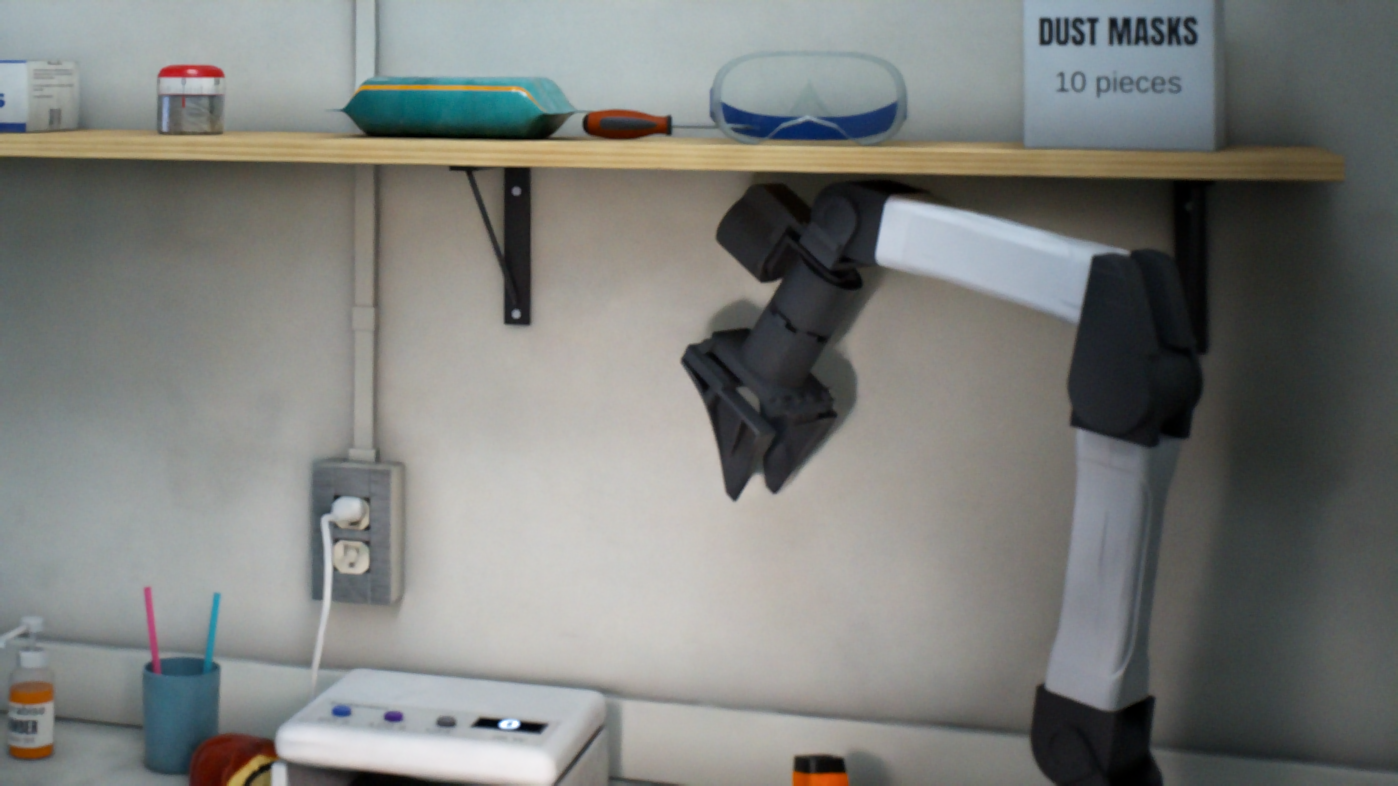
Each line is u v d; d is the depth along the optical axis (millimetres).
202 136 1994
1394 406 1842
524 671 2070
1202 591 1885
